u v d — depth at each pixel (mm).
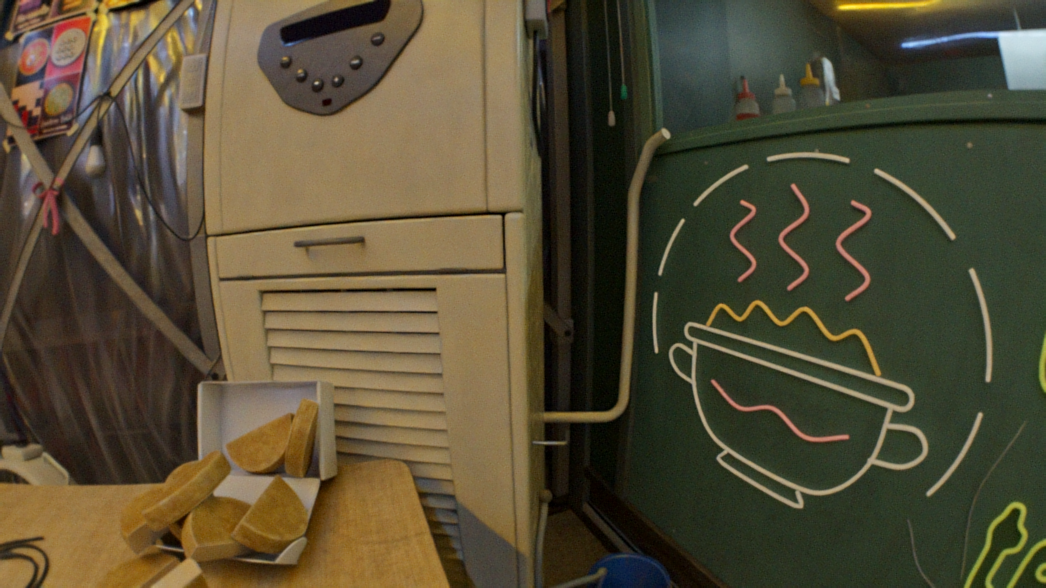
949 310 399
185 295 2018
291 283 630
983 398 346
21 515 282
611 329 1244
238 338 667
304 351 666
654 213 1005
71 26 590
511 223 570
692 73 1407
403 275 608
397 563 408
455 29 520
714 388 871
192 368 2094
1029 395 277
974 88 1584
